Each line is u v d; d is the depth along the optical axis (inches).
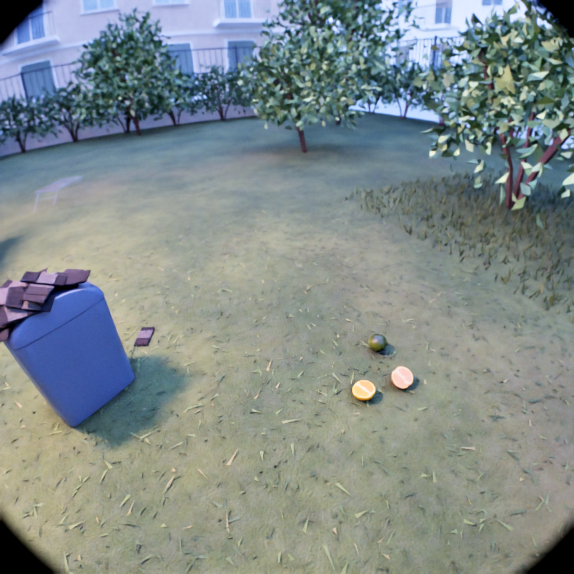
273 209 105.02
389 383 45.46
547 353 48.03
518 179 97.55
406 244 80.87
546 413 39.20
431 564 26.79
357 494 33.12
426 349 50.59
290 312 59.80
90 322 38.45
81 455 37.15
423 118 298.60
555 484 31.29
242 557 28.22
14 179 173.95
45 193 139.31
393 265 72.54
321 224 93.34
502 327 53.83
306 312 59.62
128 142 248.39
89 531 29.71
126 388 46.10
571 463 32.95
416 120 289.26
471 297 61.41
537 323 54.07
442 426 39.27
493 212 94.94
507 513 29.73
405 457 36.27
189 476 35.32
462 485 32.91
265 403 43.53
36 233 98.69
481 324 54.80
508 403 41.17
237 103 335.11
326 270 71.84
